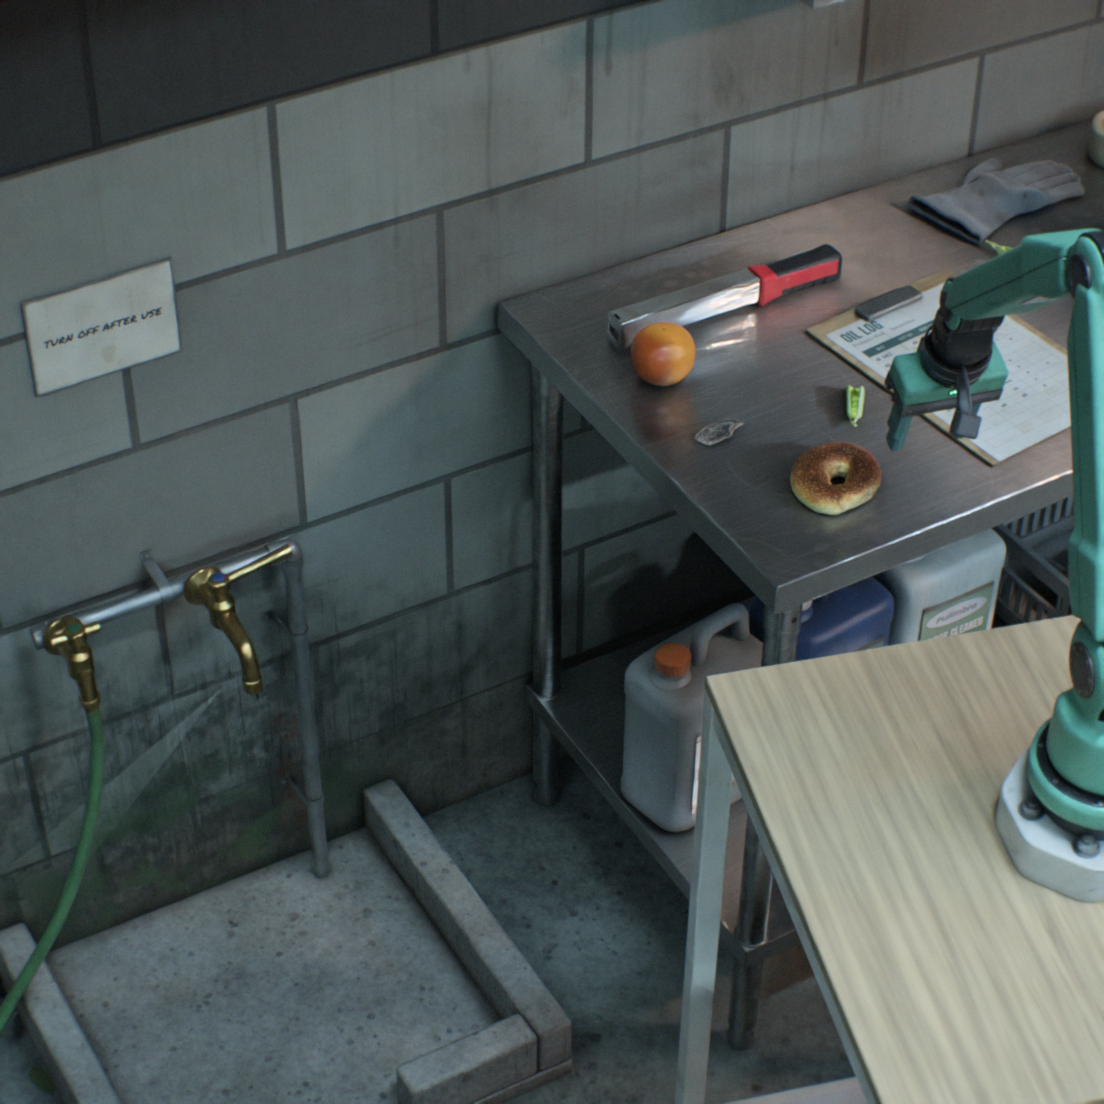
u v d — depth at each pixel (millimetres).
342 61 2502
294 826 3192
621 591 3254
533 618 3118
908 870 2096
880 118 2969
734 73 2798
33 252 2443
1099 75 3134
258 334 2664
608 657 3256
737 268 2868
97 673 2842
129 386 2613
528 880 3231
